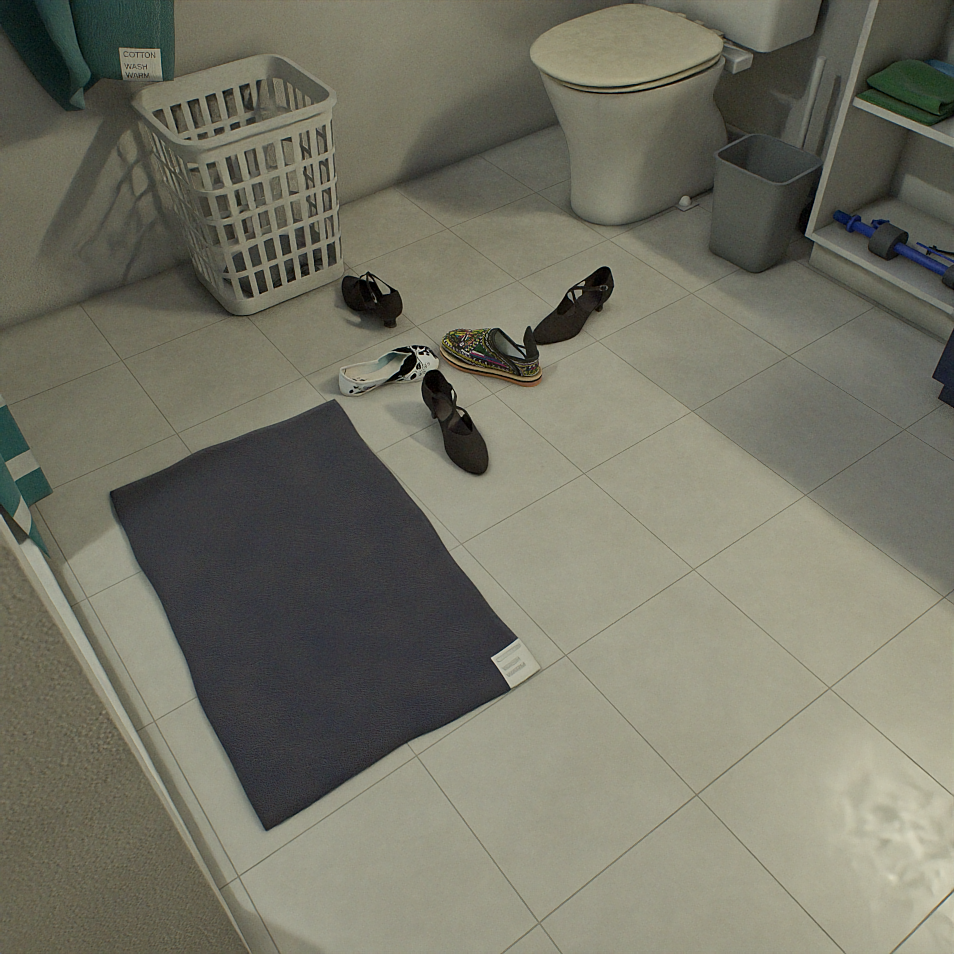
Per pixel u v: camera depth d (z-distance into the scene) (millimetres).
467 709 1511
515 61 2684
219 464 1905
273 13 2186
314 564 1724
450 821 1392
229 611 1654
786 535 1759
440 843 1370
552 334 2154
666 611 1645
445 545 1757
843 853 1351
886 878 1327
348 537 1766
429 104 2592
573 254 2422
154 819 896
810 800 1406
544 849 1361
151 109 2109
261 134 1981
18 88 1961
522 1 2581
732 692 1532
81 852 857
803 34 2315
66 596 1692
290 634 1619
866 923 1287
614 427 1971
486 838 1373
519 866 1345
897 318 2209
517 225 2523
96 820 842
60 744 754
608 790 1421
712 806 1401
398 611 1648
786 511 1801
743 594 1667
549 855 1355
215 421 2006
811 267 2360
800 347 2143
